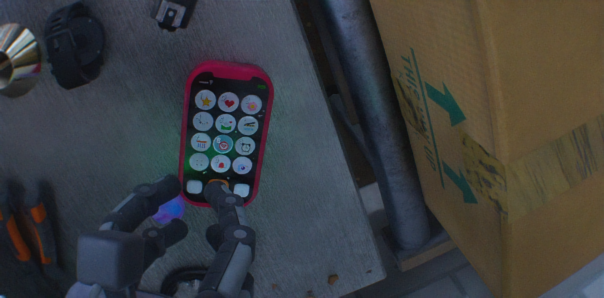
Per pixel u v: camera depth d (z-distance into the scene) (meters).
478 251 0.340
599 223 0.291
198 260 0.452
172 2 0.303
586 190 0.265
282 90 0.384
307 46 0.371
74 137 0.357
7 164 0.349
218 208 0.255
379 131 0.427
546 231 0.272
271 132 0.401
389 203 0.484
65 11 0.267
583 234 0.290
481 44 0.202
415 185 0.470
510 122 0.218
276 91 0.383
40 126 0.343
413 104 0.366
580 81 0.217
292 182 0.431
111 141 0.368
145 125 0.370
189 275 0.451
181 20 0.307
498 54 0.197
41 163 0.359
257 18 0.349
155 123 0.371
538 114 0.221
